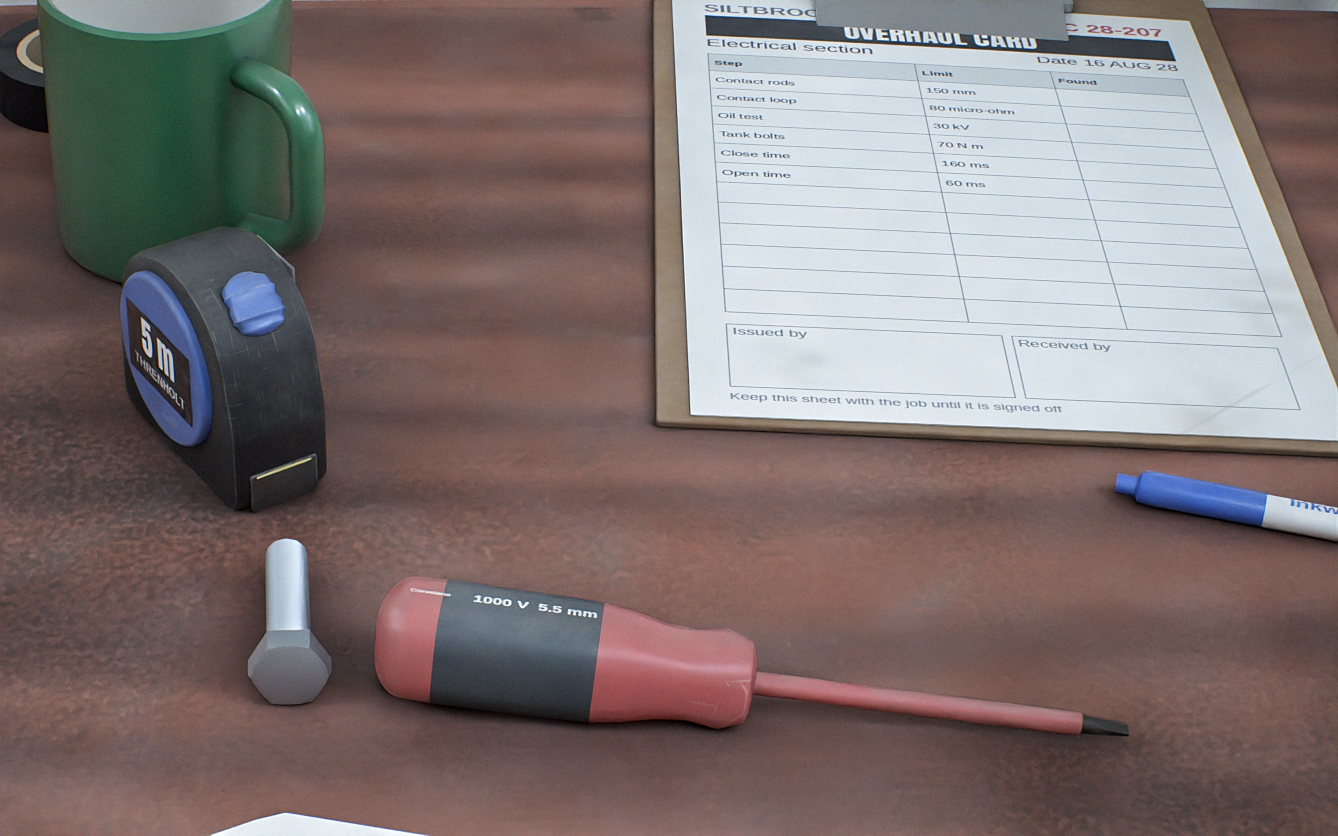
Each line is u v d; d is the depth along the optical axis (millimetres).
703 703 678
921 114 964
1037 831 663
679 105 958
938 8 1030
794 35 1010
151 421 781
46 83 822
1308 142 974
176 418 754
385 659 676
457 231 884
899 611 733
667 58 990
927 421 803
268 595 705
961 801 671
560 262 872
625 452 787
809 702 699
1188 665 720
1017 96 980
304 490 759
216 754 669
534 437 790
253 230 830
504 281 860
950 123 960
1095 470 793
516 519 757
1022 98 979
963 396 815
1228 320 861
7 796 651
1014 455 797
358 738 677
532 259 873
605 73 983
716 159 927
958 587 743
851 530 762
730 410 801
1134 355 840
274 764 667
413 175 913
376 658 682
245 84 800
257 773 664
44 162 908
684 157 927
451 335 833
